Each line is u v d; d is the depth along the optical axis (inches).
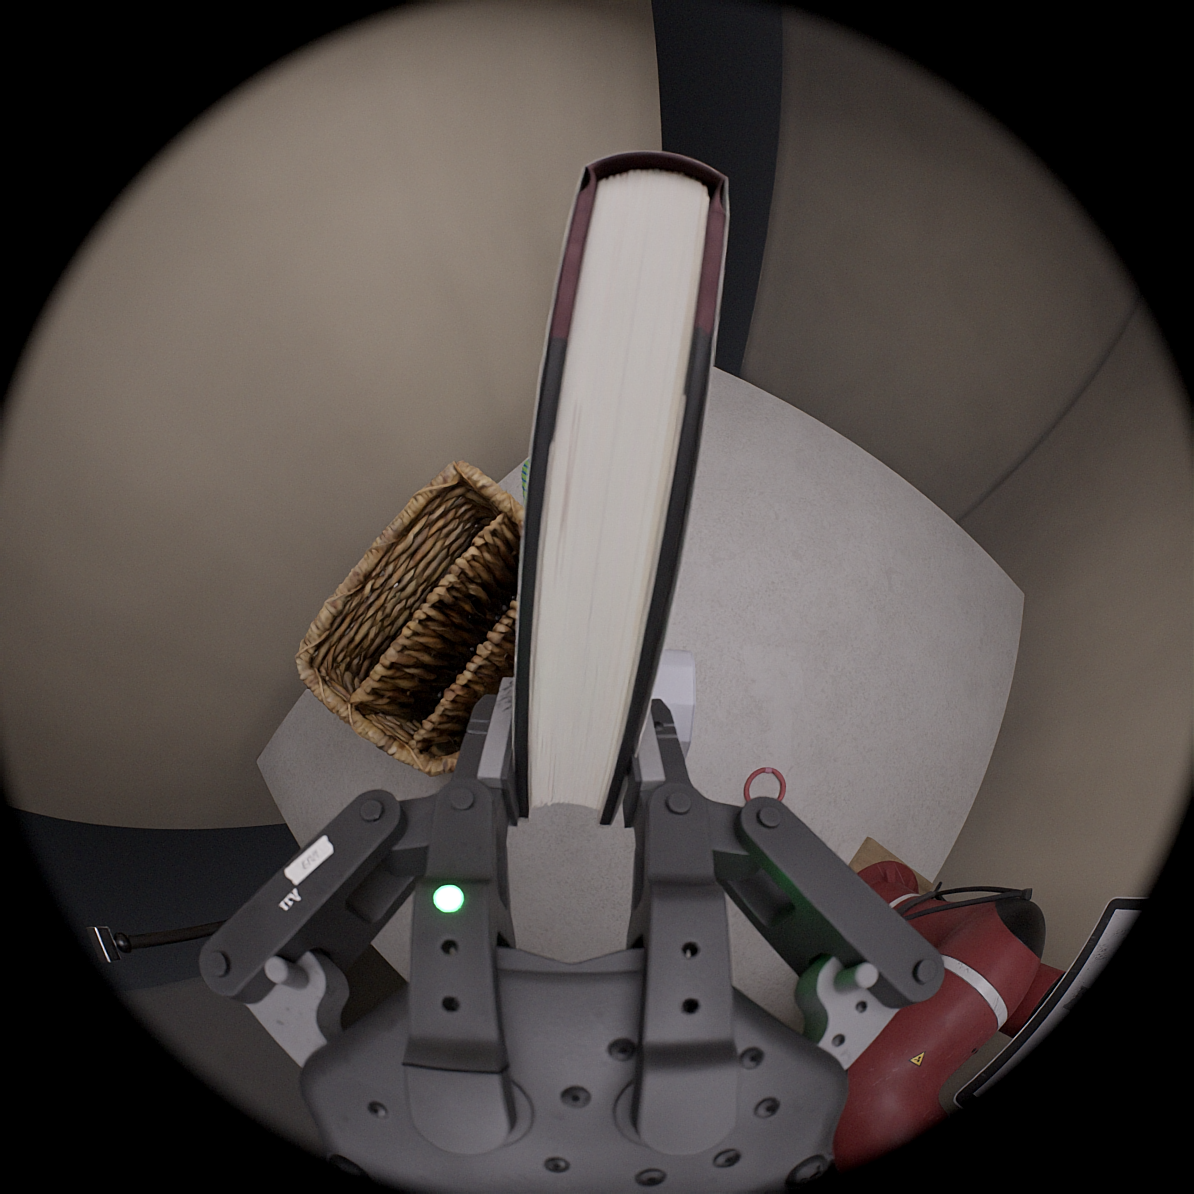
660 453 2.14
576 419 2.05
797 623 22.21
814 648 21.45
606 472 2.19
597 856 18.06
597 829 18.71
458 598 18.15
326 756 21.25
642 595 2.52
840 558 23.64
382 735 14.75
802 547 24.24
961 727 17.61
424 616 16.22
